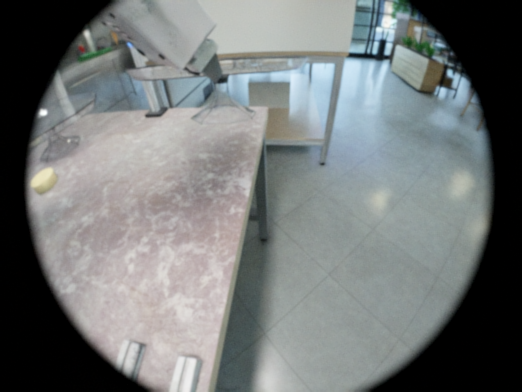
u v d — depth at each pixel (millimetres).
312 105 1864
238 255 303
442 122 2064
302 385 643
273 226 1183
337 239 1098
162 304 237
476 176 1392
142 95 1340
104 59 963
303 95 2065
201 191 383
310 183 1435
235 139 517
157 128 592
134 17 126
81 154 516
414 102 2480
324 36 992
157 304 237
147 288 252
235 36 1042
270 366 700
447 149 1674
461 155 1602
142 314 227
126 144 534
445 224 1106
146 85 600
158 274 266
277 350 741
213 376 191
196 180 407
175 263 278
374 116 2176
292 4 910
